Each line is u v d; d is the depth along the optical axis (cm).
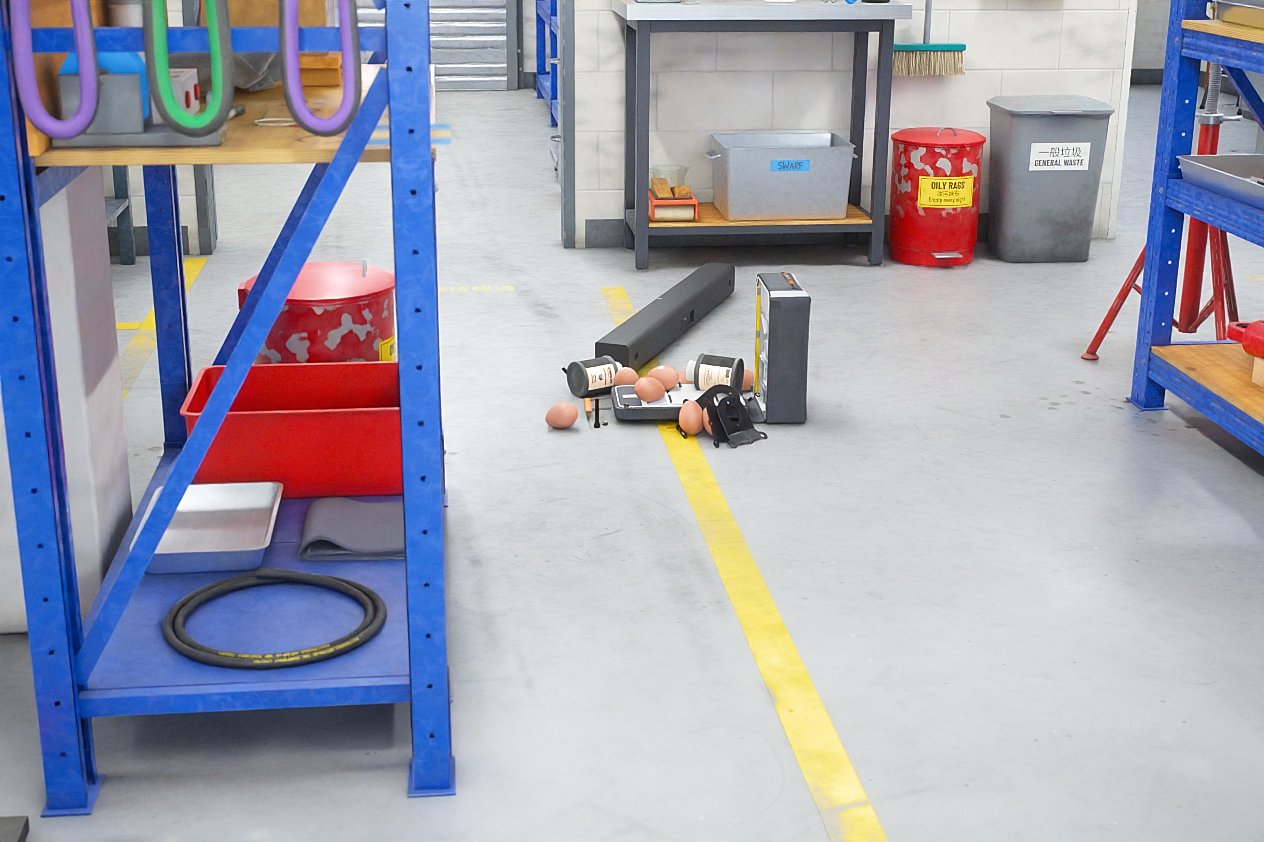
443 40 1002.6
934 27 567.3
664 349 451.1
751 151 533.9
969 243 552.9
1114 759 240.5
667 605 290.9
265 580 262.8
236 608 254.8
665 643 276.3
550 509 335.1
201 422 213.8
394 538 278.1
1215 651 274.8
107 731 246.4
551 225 614.0
